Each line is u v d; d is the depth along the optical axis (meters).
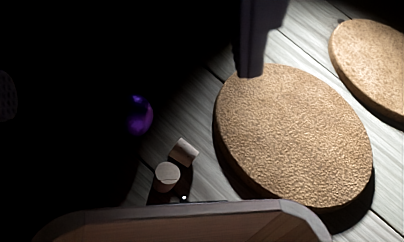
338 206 0.376
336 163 0.406
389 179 0.433
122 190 0.330
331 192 0.382
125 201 0.325
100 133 0.355
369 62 0.530
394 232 0.393
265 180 0.366
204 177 0.362
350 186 0.394
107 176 0.333
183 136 0.381
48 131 0.505
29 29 0.383
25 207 0.298
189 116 0.397
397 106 0.493
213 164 0.373
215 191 0.357
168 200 0.338
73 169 0.327
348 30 0.559
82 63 1.353
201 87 0.425
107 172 0.335
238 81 0.431
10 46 1.301
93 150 0.343
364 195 0.409
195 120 0.397
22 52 1.302
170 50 1.521
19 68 1.263
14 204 0.297
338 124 0.441
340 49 0.526
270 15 0.129
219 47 0.471
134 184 0.337
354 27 0.569
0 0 1.401
